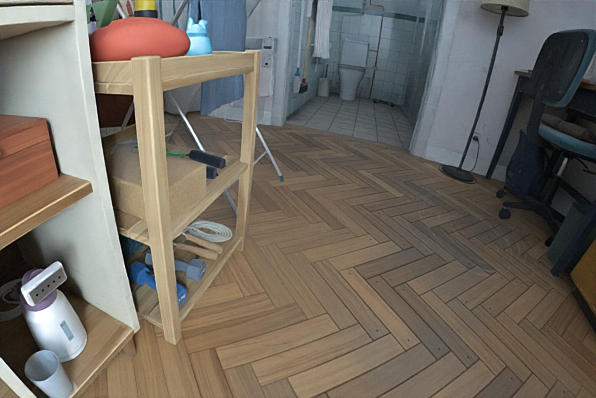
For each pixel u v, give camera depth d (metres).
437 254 0.916
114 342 0.535
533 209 1.042
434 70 1.481
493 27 1.170
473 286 0.768
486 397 0.465
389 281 0.819
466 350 0.581
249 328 0.700
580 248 0.695
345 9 3.336
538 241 0.950
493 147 1.487
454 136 1.607
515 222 1.090
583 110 0.676
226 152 1.714
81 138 0.363
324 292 0.795
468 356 0.565
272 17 1.831
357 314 0.721
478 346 0.583
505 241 0.963
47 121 0.383
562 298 0.661
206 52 0.591
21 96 0.388
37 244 0.619
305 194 1.288
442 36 1.356
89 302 0.620
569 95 0.683
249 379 0.583
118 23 0.412
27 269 0.698
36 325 0.431
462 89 1.448
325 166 1.568
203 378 0.586
